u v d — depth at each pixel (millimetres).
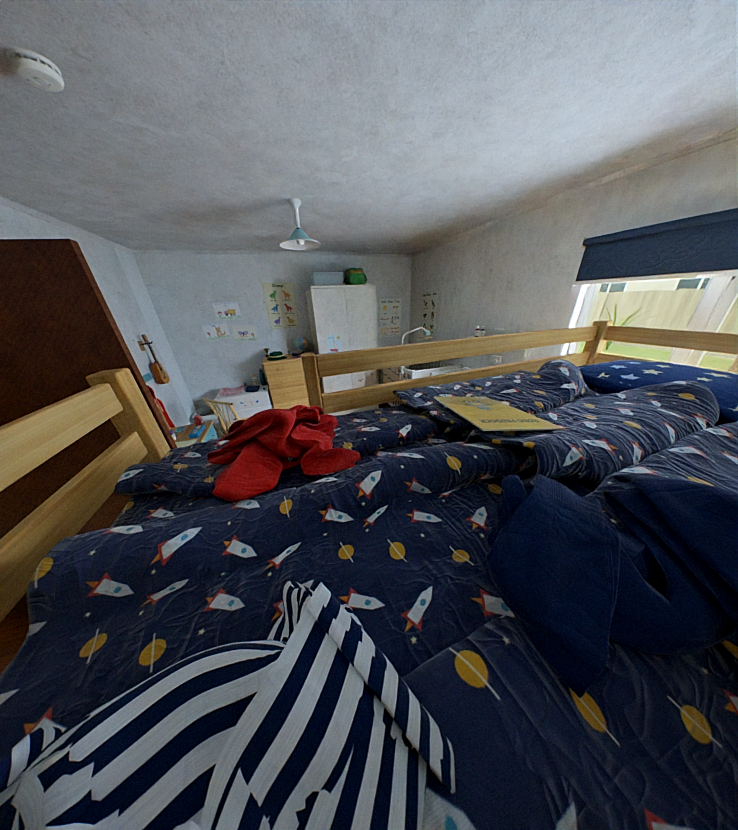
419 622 249
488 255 2247
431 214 1899
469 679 186
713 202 1039
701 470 341
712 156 1011
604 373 787
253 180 1267
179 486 421
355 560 313
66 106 729
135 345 2198
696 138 1001
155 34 555
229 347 3113
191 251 2570
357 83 730
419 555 317
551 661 194
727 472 341
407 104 820
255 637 243
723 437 411
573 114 877
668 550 218
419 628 244
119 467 494
